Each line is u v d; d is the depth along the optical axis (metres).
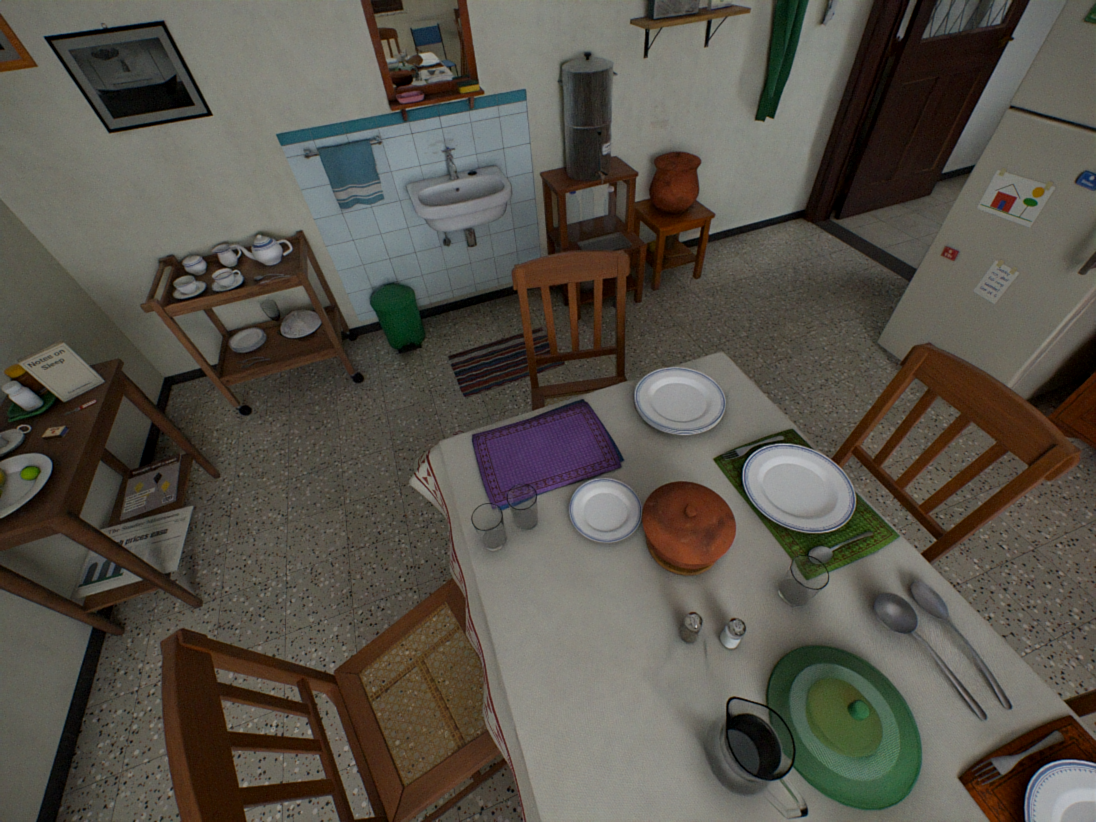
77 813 1.465
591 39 2.353
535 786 0.841
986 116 3.592
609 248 2.735
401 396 2.609
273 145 2.197
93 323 2.314
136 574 1.632
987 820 0.773
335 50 2.048
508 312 3.066
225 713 1.622
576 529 1.172
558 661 0.975
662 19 2.285
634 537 1.148
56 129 1.916
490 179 2.505
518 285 1.672
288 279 2.180
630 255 2.973
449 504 1.274
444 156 2.473
